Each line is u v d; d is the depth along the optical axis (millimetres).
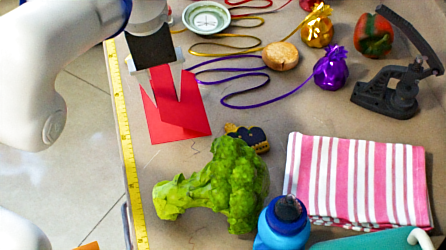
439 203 997
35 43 624
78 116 2228
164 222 953
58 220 1961
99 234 1936
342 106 1118
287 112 1104
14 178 2052
